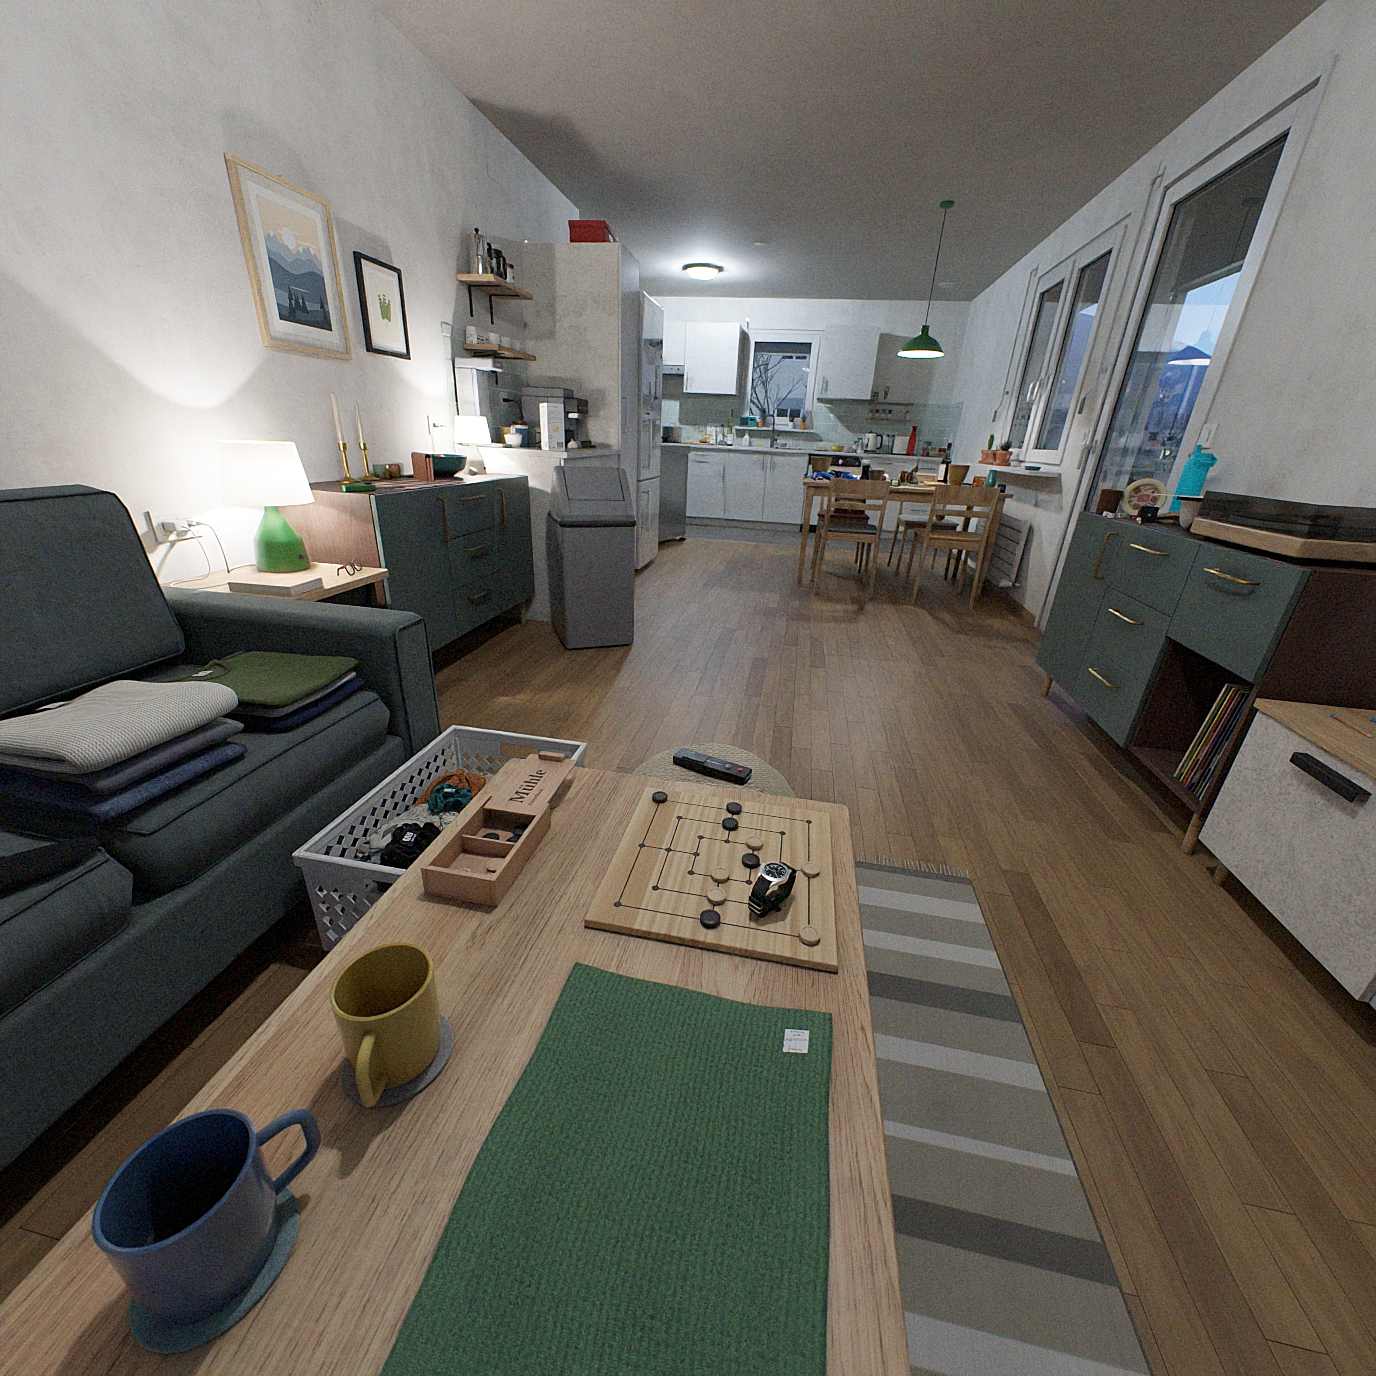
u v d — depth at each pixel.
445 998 0.618
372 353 2.433
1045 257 4.288
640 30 2.299
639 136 3.127
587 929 0.712
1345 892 1.146
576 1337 0.389
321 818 1.215
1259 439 2.050
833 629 3.459
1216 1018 1.169
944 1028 1.115
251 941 1.080
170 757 0.954
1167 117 2.707
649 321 4.015
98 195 1.469
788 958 0.675
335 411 2.200
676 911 0.729
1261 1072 1.070
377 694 1.390
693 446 6.779
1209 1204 0.877
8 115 1.295
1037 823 1.753
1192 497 1.826
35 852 0.814
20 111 1.313
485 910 0.732
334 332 2.213
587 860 0.825
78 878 0.808
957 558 4.898
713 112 2.858
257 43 1.817
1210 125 2.531
